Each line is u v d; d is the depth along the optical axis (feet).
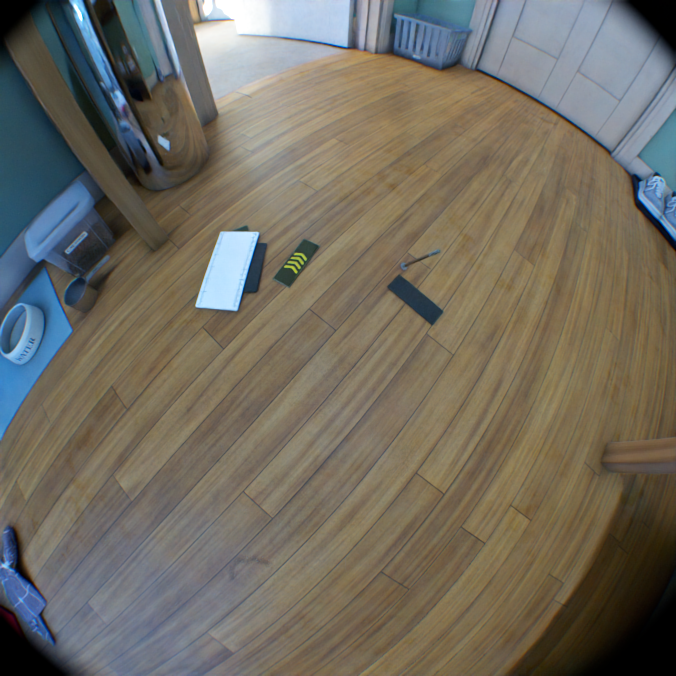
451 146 2.027
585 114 2.386
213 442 1.180
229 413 1.233
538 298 1.497
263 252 1.539
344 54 2.867
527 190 1.880
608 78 1.738
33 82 0.425
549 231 1.720
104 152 0.899
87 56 0.710
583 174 2.115
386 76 2.588
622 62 1.406
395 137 2.028
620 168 2.365
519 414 1.244
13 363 1.236
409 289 1.477
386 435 1.214
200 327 1.384
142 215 1.315
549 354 1.365
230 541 1.012
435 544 1.021
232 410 1.238
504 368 1.334
